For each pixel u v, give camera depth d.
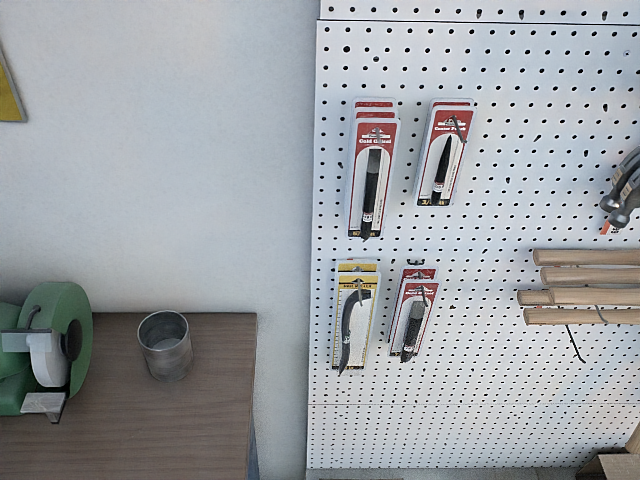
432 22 0.725
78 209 0.993
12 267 1.088
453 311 1.119
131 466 0.957
